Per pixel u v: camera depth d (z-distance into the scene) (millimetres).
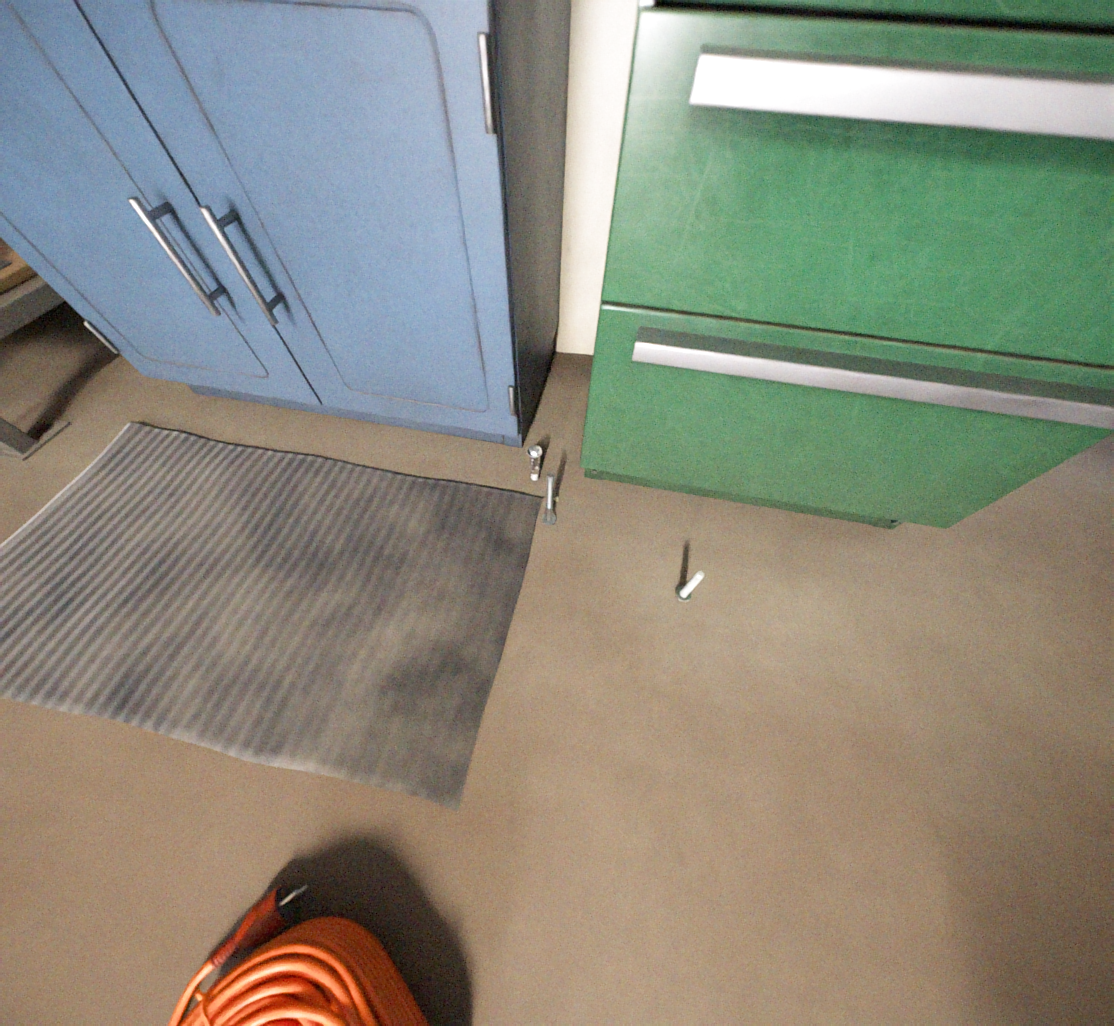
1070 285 343
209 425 833
